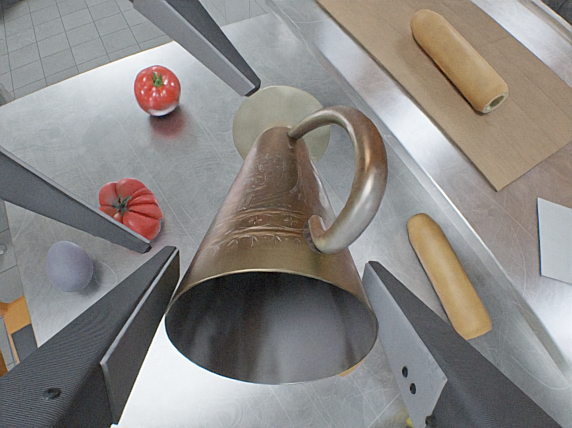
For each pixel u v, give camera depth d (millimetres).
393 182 548
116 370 61
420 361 70
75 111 575
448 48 425
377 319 98
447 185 382
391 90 444
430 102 433
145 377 401
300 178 127
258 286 146
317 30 491
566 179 400
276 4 515
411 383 72
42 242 466
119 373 63
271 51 669
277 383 119
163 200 508
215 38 119
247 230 94
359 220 71
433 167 392
